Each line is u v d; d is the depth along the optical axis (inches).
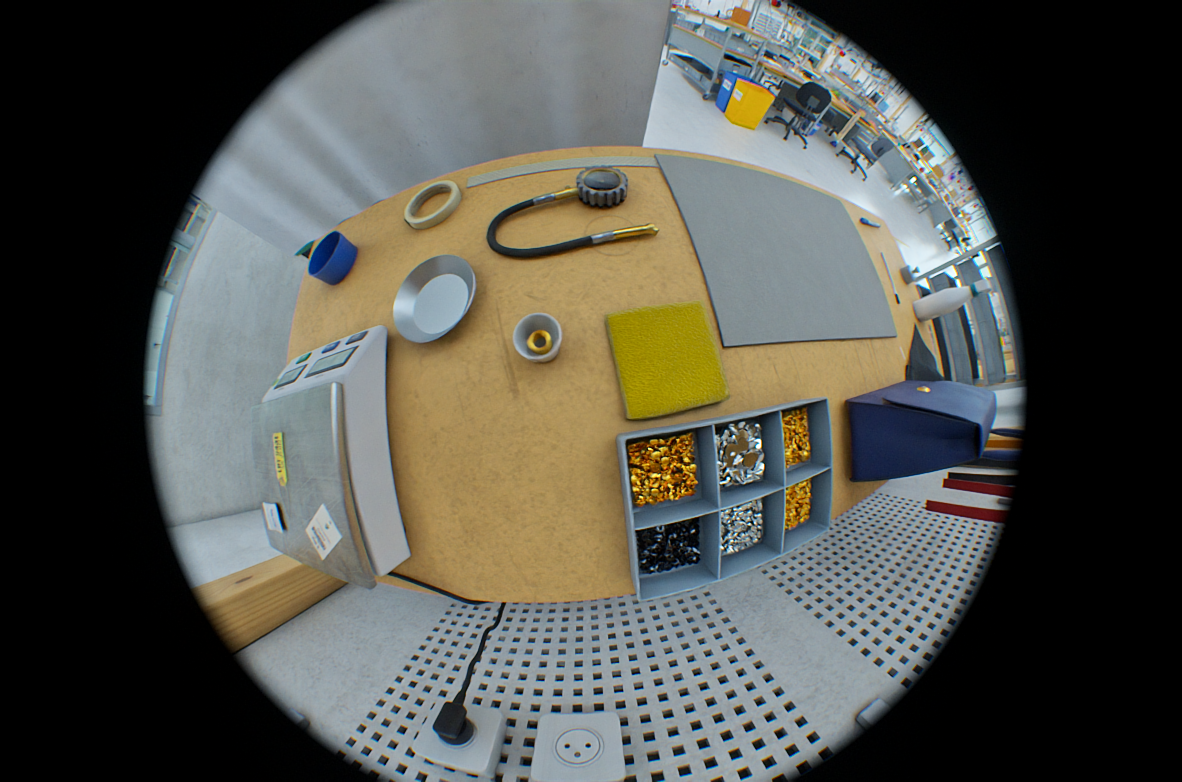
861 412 8.80
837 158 60.57
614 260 11.16
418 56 5.52
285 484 6.02
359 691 3.64
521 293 10.97
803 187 12.06
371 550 6.84
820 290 10.94
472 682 6.77
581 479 10.10
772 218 11.46
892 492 12.87
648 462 9.64
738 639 7.99
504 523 9.87
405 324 10.28
